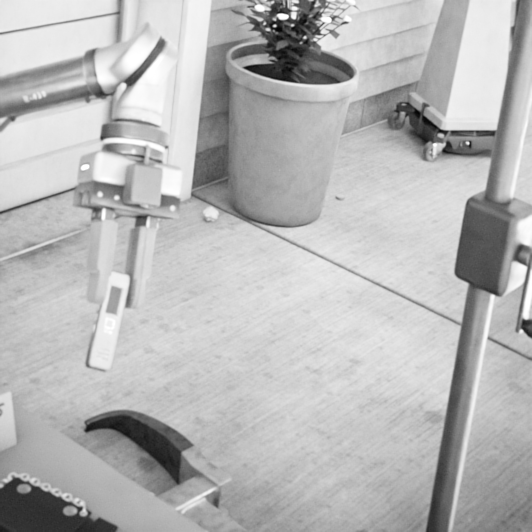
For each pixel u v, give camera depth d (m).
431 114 4.886
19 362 3.129
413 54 5.196
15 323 3.296
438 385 3.307
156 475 2.789
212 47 4.112
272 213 4.041
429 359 3.425
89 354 1.207
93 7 3.933
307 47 3.982
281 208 4.034
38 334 3.261
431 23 5.246
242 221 4.070
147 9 3.998
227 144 4.351
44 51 3.817
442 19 4.911
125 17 4.000
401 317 3.622
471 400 1.866
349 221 4.192
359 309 3.629
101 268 1.210
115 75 1.257
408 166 4.741
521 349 3.554
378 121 5.164
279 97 3.867
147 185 1.210
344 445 2.994
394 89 5.197
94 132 4.099
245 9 4.199
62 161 4.017
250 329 3.433
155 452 2.827
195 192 4.232
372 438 3.038
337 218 4.201
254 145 3.975
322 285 3.734
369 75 4.978
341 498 2.807
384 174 4.630
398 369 3.352
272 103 3.895
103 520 1.409
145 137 1.227
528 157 5.023
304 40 4.020
